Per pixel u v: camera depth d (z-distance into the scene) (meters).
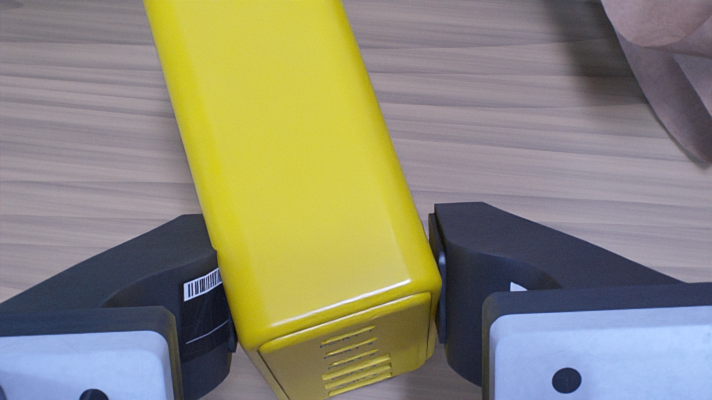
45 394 0.104
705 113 0.221
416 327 0.169
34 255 0.219
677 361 0.104
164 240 0.164
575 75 0.227
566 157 0.221
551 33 0.231
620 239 0.215
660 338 0.103
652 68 0.218
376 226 0.155
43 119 0.230
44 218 0.222
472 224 0.165
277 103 0.162
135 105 0.230
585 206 0.217
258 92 0.163
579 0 0.233
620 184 0.218
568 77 0.227
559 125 0.224
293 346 0.155
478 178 0.220
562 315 0.106
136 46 0.235
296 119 0.161
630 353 0.104
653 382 0.105
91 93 0.231
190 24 0.168
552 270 0.143
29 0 0.240
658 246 0.214
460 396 0.206
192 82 0.164
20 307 0.138
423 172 0.221
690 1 0.202
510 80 0.228
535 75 0.228
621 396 0.105
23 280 0.218
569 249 0.152
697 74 0.205
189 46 0.166
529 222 0.165
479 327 0.156
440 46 0.231
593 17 0.232
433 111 0.226
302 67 0.164
